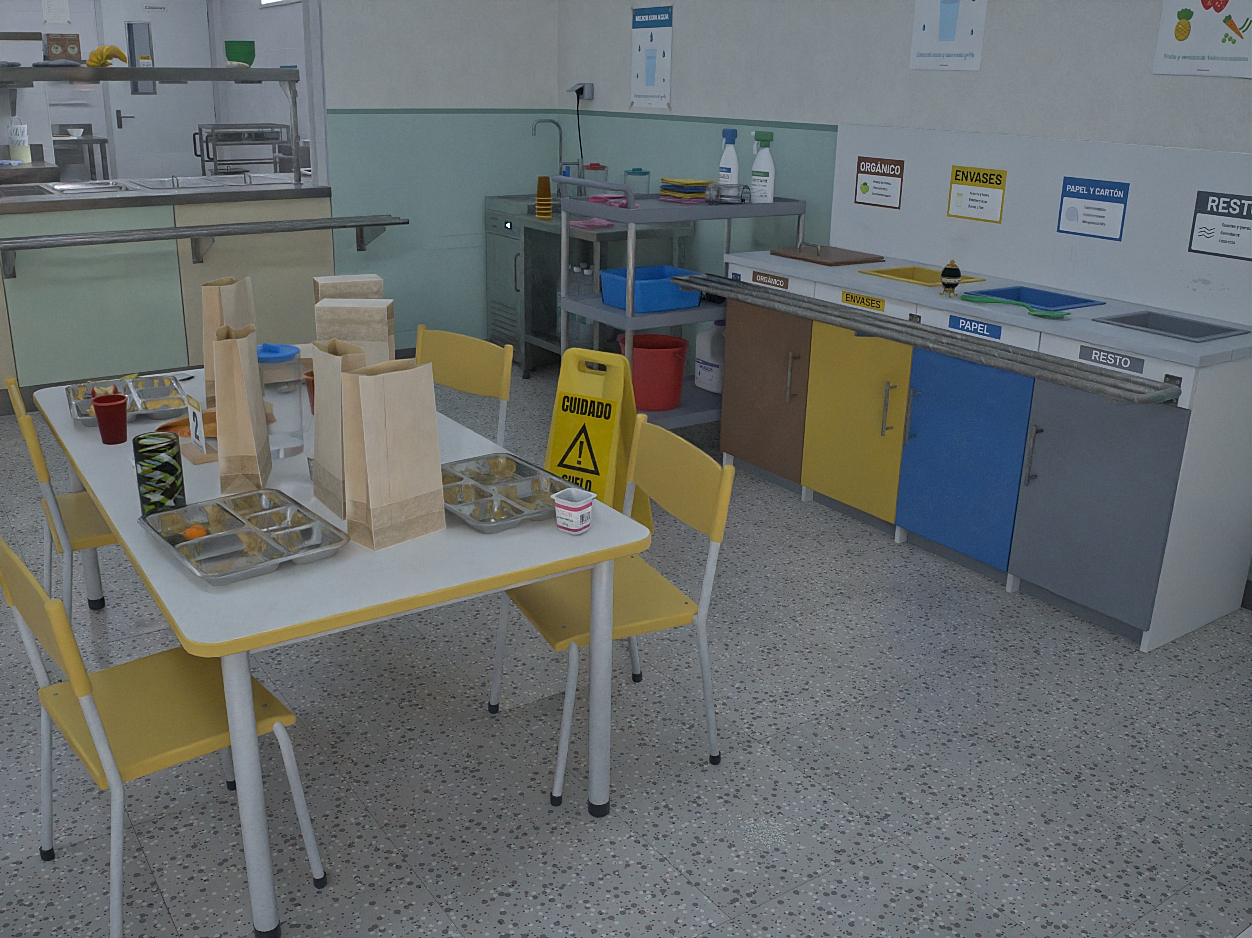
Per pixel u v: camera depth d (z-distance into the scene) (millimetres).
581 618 2183
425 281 5461
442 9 5117
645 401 4161
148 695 1874
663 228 4711
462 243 5515
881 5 3795
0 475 3892
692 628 2911
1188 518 2746
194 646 1549
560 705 2537
